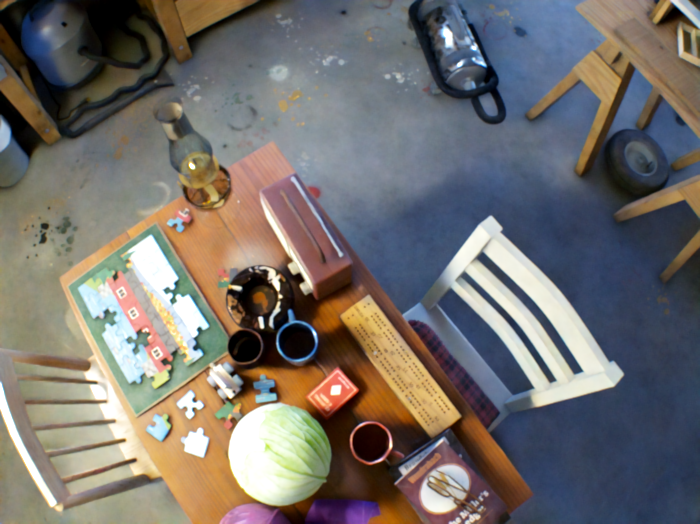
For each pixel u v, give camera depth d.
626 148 2.030
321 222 0.993
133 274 1.096
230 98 2.129
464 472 0.954
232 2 2.060
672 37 1.443
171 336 1.056
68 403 1.112
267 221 1.157
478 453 1.009
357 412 1.031
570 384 0.980
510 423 1.739
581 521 1.623
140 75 2.169
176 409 1.019
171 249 1.124
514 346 1.128
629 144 2.038
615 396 1.772
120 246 1.123
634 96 2.222
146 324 1.062
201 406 1.018
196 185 0.970
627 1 1.484
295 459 0.854
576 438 1.722
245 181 1.187
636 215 1.864
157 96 2.130
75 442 1.660
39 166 2.012
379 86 2.166
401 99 2.148
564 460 1.697
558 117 2.153
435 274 1.905
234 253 1.131
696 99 1.336
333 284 1.039
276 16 2.289
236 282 1.059
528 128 2.126
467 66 1.916
